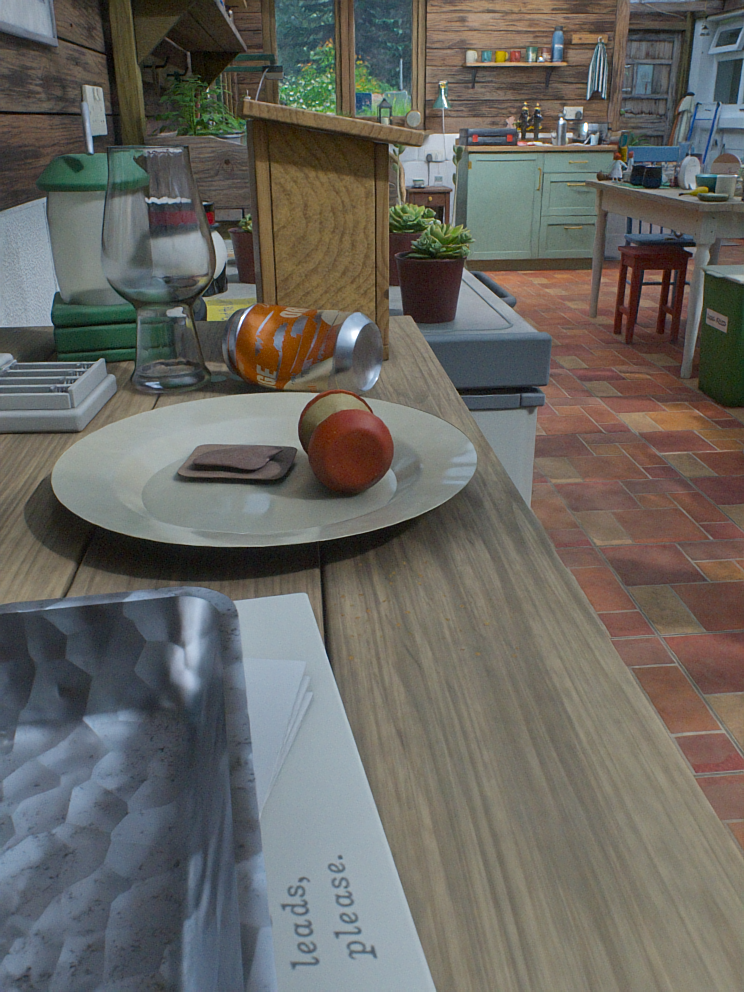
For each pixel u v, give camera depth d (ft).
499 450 3.484
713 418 11.057
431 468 1.622
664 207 13.107
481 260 21.664
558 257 21.620
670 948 0.738
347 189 2.334
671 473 9.361
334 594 1.298
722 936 0.748
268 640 1.134
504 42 21.020
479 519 1.536
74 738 0.914
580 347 14.506
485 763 0.955
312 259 2.390
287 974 0.688
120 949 0.682
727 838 0.851
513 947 0.741
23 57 4.025
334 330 2.112
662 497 8.773
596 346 14.564
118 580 1.341
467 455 1.636
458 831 0.864
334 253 2.395
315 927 0.729
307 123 2.207
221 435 1.873
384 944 0.713
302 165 2.290
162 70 7.657
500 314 3.663
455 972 0.719
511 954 0.735
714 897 0.786
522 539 1.462
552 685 1.085
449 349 3.294
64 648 0.914
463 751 0.973
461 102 21.477
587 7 20.869
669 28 31.031
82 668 0.920
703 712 5.600
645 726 1.010
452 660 1.137
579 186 21.003
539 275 21.151
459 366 3.324
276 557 1.408
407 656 1.147
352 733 1.004
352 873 0.782
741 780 5.019
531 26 20.928
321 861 0.795
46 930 0.699
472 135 20.378
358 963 0.697
